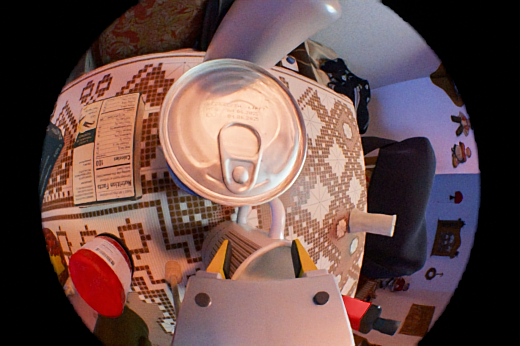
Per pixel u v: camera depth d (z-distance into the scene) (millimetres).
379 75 691
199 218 174
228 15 52
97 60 145
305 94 265
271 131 91
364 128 677
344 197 318
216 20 221
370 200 512
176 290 107
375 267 487
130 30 125
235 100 80
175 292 103
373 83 829
